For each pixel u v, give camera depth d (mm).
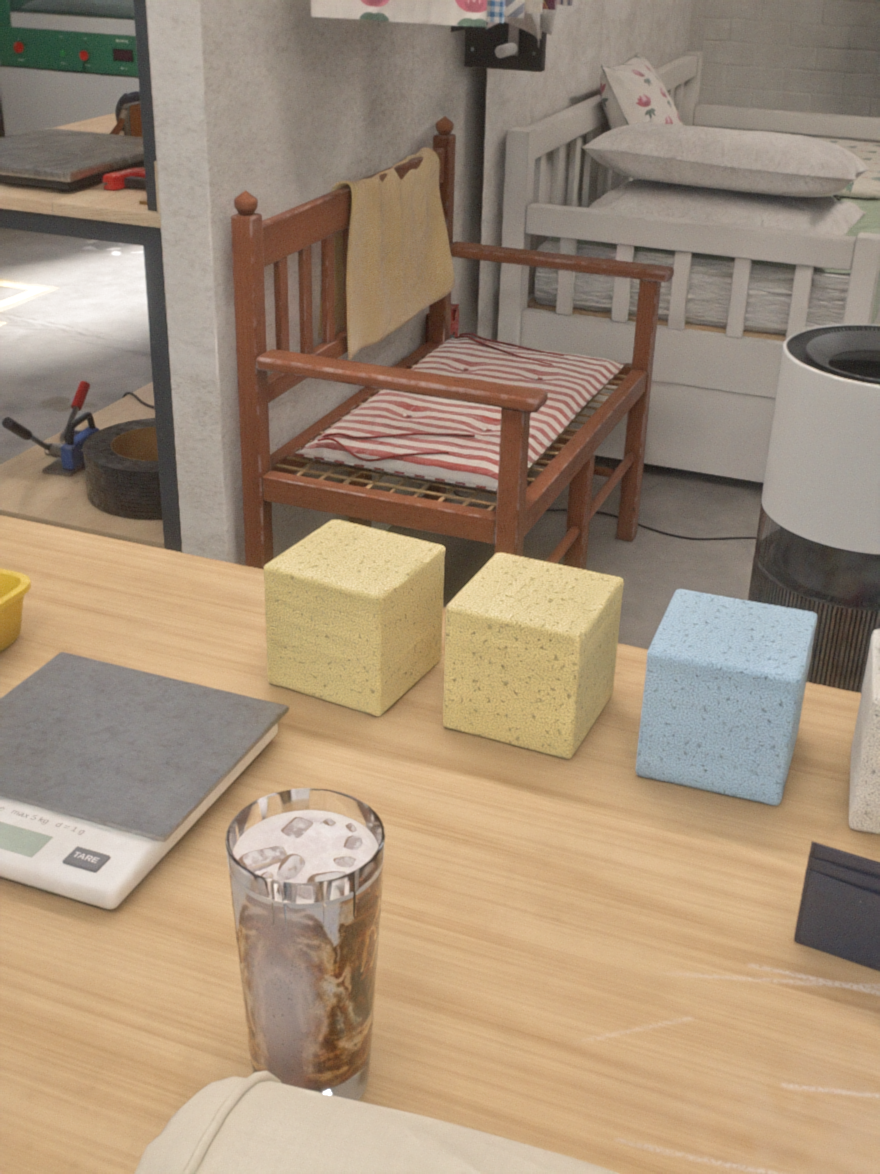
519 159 3492
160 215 2406
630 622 3019
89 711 973
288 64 2521
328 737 998
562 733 970
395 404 2807
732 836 906
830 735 1016
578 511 2882
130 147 2785
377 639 992
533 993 775
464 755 982
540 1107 704
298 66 2557
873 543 1542
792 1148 685
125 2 5879
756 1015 765
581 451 2757
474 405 2807
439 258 3152
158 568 1230
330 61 2671
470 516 2453
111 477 2904
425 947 806
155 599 1178
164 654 1097
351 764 969
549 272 3659
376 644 994
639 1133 691
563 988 779
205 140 2315
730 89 5676
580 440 2783
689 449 3665
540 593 986
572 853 887
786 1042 747
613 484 3116
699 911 840
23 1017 750
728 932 824
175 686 1005
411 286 3076
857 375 1500
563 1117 699
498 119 3464
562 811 926
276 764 966
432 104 3174
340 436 2657
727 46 5613
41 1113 693
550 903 843
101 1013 754
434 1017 757
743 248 3383
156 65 2291
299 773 958
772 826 917
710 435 3627
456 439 2646
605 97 3951
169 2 2237
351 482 3057
